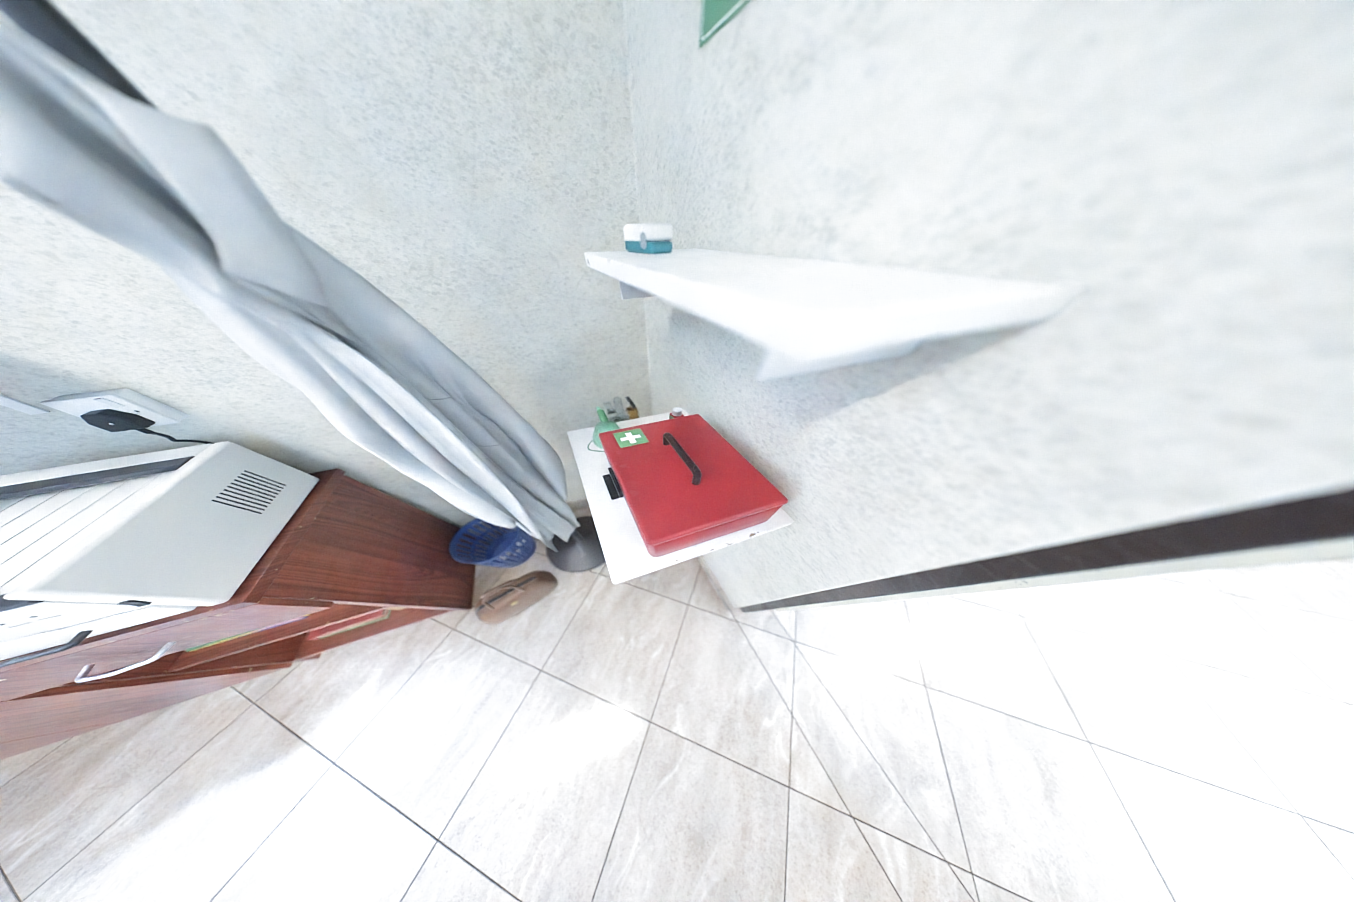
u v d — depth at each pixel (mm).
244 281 216
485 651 938
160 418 504
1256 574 1115
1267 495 109
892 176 174
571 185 448
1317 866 610
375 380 313
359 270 450
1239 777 709
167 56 279
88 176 166
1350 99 79
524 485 614
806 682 865
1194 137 98
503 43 331
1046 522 168
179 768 739
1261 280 96
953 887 595
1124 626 977
